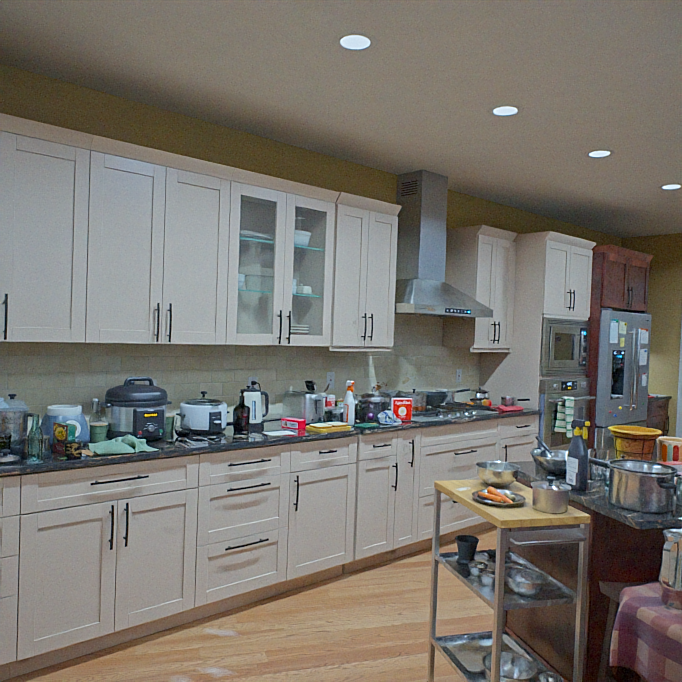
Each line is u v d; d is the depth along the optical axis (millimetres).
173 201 3224
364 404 4082
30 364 3102
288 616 3286
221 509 3176
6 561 2511
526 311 5247
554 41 2545
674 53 2613
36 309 2814
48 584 2630
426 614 3367
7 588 2517
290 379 4183
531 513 2240
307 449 3525
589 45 2569
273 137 3964
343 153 4265
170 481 2982
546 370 5164
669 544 1747
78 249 2918
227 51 2748
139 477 2836
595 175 4600
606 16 2334
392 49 2670
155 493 2947
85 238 2937
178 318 3278
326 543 3660
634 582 2317
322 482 3620
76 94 3198
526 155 4157
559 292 5300
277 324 3694
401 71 2892
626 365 5821
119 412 3067
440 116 3471
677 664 1633
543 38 2523
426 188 4632
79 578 2715
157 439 3198
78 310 2929
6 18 2519
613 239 7215
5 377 3029
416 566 4055
